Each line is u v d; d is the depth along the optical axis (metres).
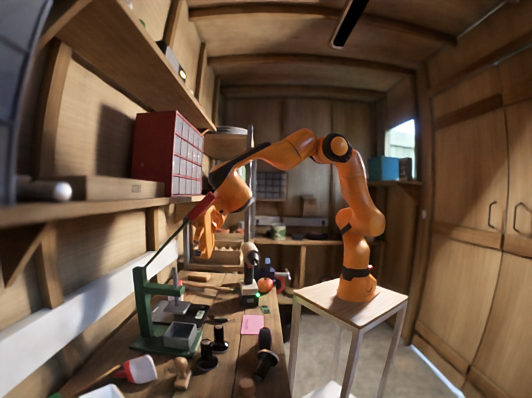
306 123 2.729
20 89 0.170
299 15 1.164
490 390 0.826
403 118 2.098
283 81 2.265
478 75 1.086
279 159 0.808
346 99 2.718
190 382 0.463
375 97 2.424
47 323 0.341
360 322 0.736
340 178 0.908
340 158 0.802
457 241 1.396
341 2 1.089
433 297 1.593
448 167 1.504
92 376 0.401
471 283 1.216
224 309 0.868
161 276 1.104
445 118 1.470
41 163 0.351
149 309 0.611
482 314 1.073
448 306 1.403
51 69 0.332
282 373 0.523
